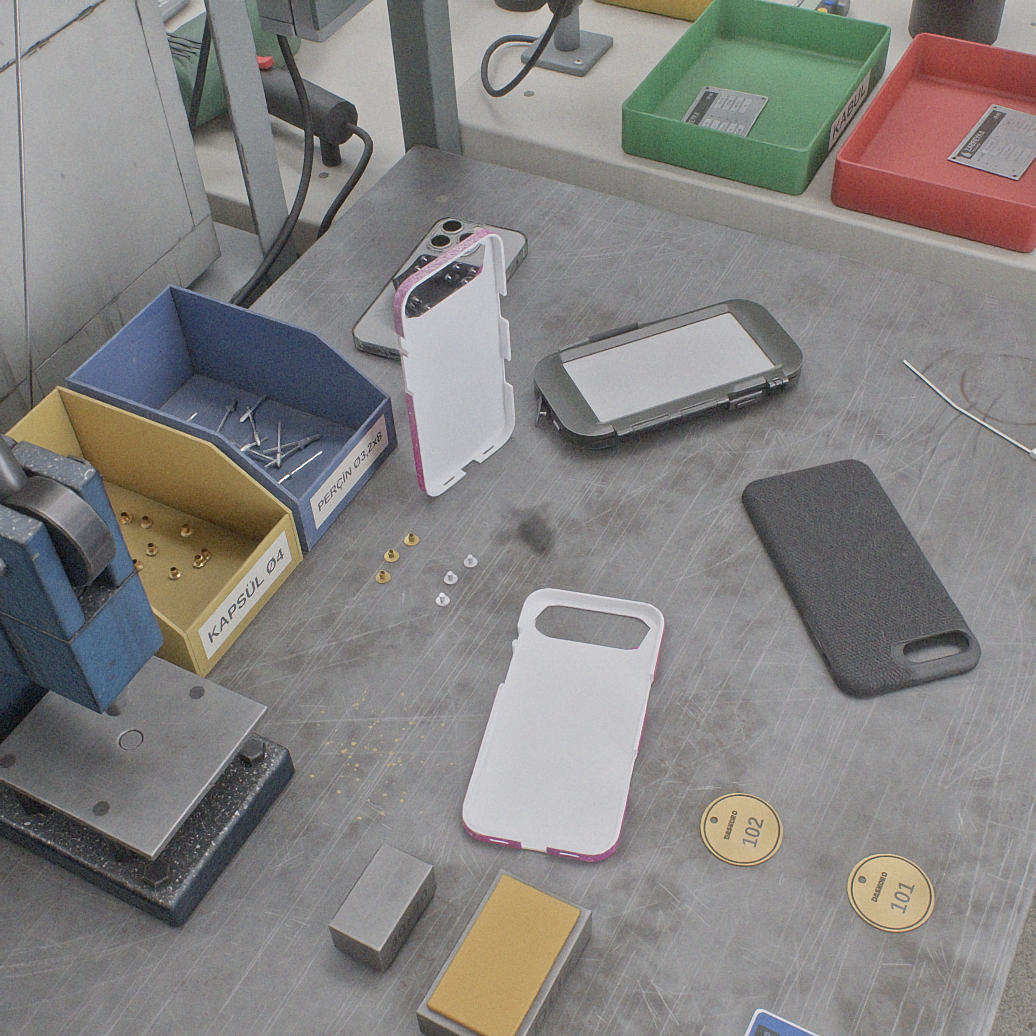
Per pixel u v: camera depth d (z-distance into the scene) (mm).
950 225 990
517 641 766
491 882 671
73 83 861
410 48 1056
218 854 670
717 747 716
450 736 729
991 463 843
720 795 697
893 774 701
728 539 812
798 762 708
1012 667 741
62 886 680
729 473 848
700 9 1207
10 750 660
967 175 1041
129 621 590
